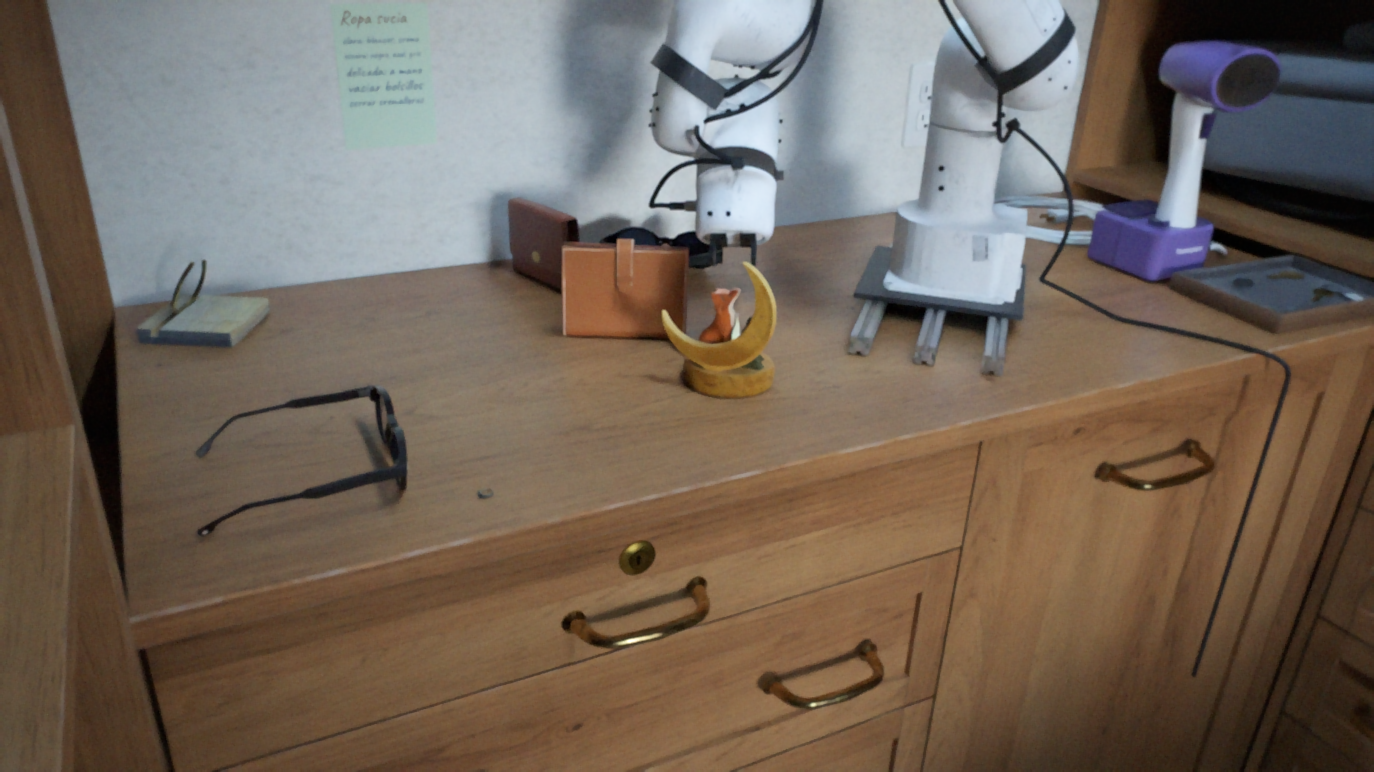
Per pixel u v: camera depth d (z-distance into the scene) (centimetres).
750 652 95.0
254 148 109.2
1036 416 95.7
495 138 120.4
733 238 99.0
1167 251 124.7
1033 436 99.6
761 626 93.0
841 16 134.6
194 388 92.5
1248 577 132.2
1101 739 132.0
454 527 74.1
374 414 89.2
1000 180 158.9
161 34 101.2
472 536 73.2
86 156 102.5
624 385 96.0
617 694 89.4
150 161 105.2
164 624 65.0
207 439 84.4
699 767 97.1
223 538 72.0
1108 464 108.4
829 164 143.3
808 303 116.6
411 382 95.1
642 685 90.3
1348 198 151.0
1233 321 116.0
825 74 137.1
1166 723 138.4
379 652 75.4
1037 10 92.0
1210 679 139.0
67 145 99.6
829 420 91.1
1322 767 141.9
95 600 60.0
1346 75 128.5
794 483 85.1
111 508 98.5
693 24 93.4
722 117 96.1
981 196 110.3
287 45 106.6
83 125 101.3
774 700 99.3
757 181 97.0
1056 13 93.4
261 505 71.4
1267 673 144.4
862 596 97.7
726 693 95.8
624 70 124.2
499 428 87.7
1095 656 123.0
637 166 130.1
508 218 119.8
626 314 104.5
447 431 86.9
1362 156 128.3
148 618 64.4
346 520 74.5
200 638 68.5
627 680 88.1
